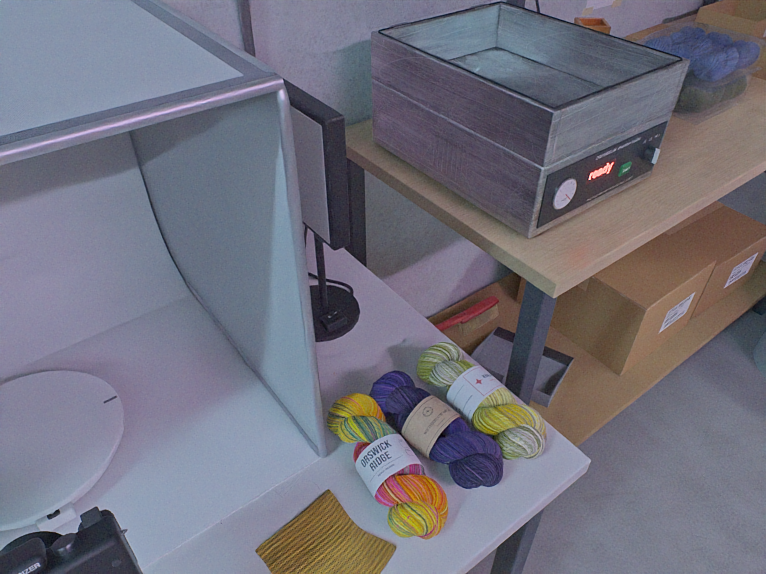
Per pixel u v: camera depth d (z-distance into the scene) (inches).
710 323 72.25
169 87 17.58
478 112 35.58
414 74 38.98
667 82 36.68
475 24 45.79
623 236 37.64
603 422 61.11
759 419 69.98
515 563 38.66
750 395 72.73
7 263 37.01
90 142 36.33
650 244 67.42
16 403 31.77
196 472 30.66
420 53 37.75
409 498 27.26
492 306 71.47
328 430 32.87
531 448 29.88
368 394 34.81
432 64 37.18
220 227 29.73
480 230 38.09
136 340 37.89
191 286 41.53
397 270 65.08
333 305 39.90
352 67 47.34
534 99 32.10
